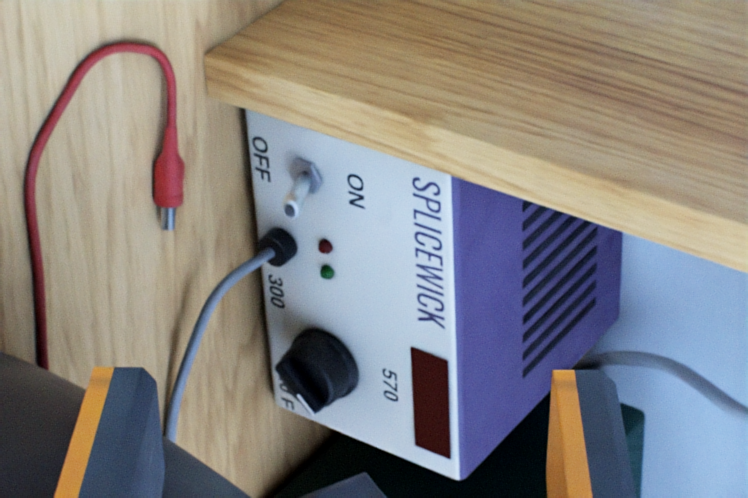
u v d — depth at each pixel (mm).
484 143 635
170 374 740
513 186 637
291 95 677
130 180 681
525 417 858
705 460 941
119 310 700
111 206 677
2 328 647
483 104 655
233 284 725
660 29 694
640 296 911
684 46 682
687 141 629
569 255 771
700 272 881
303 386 748
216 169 723
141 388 266
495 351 742
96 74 647
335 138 696
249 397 793
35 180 632
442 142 645
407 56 685
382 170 690
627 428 849
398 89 666
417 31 700
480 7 713
